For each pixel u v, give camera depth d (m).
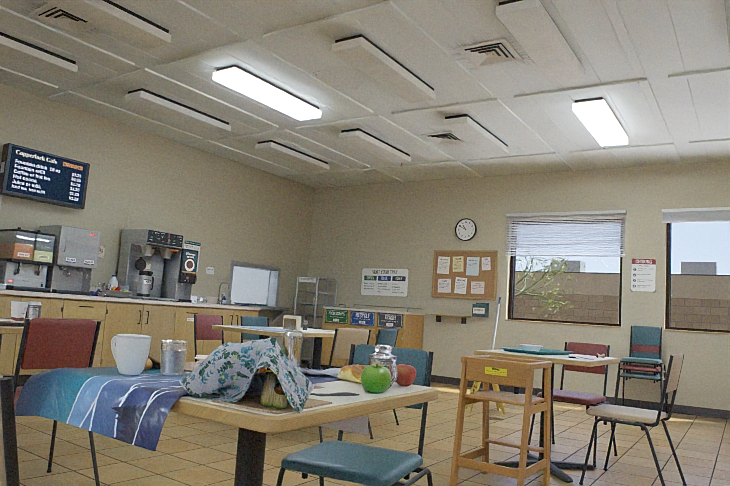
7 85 6.023
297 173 9.190
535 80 5.038
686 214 7.019
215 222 8.427
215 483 3.082
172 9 4.217
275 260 9.472
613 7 3.723
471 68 4.896
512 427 5.327
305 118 6.205
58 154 6.496
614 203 7.544
